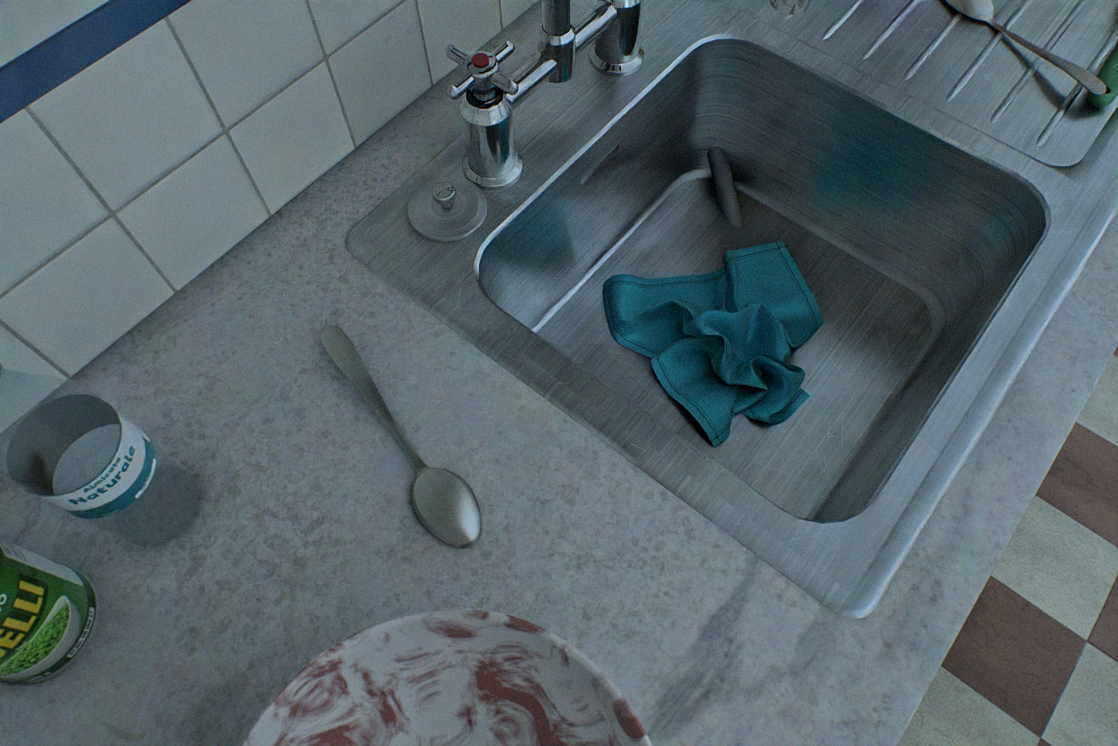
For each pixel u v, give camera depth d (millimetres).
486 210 660
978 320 654
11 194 475
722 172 881
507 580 522
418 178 679
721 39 769
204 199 596
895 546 529
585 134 705
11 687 491
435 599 516
